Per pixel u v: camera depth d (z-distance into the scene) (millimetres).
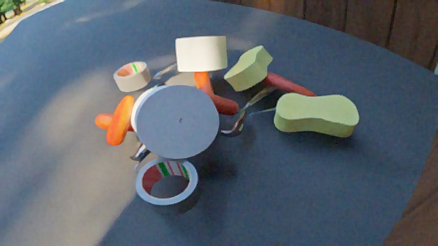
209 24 1147
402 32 752
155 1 1841
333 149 488
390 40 830
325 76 709
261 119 580
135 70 695
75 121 635
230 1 1475
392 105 581
